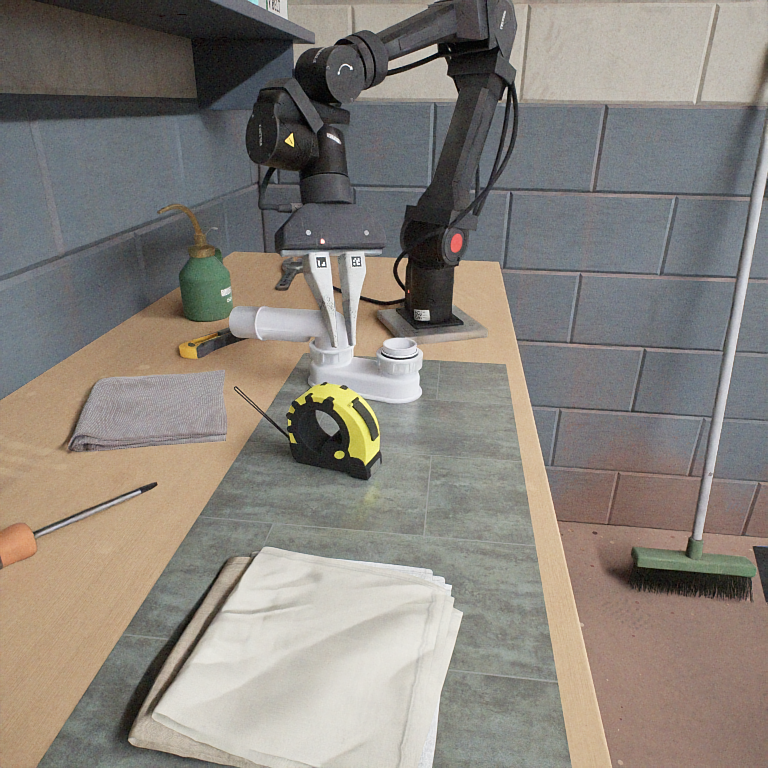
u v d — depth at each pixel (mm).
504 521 498
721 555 1607
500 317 981
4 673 362
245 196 1483
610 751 1227
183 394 696
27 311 744
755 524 1822
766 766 1203
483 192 811
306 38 1127
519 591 427
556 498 1868
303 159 645
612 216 1501
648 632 1506
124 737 326
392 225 1575
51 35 757
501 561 455
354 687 340
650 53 1347
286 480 549
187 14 809
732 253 1505
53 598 417
